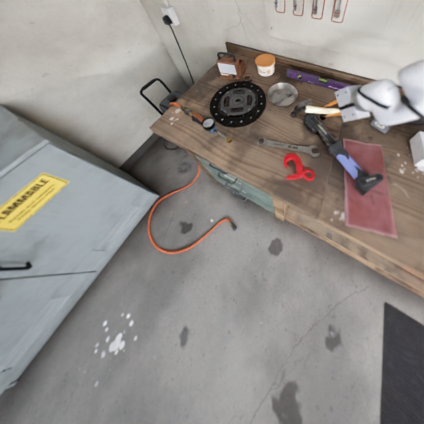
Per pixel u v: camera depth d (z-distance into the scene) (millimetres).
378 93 468
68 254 930
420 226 555
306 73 968
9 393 883
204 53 1387
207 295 1073
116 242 1172
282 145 741
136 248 1232
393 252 518
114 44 1233
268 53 1070
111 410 843
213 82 1022
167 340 970
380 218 570
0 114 824
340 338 951
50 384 895
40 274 845
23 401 867
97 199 984
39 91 981
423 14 607
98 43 1152
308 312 1014
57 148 770
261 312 1021
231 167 698
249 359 920
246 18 985
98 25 1127
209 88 991
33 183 733
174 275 1136
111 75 1269
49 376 910
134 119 1514
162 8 1173
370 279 1090
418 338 938
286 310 1022
